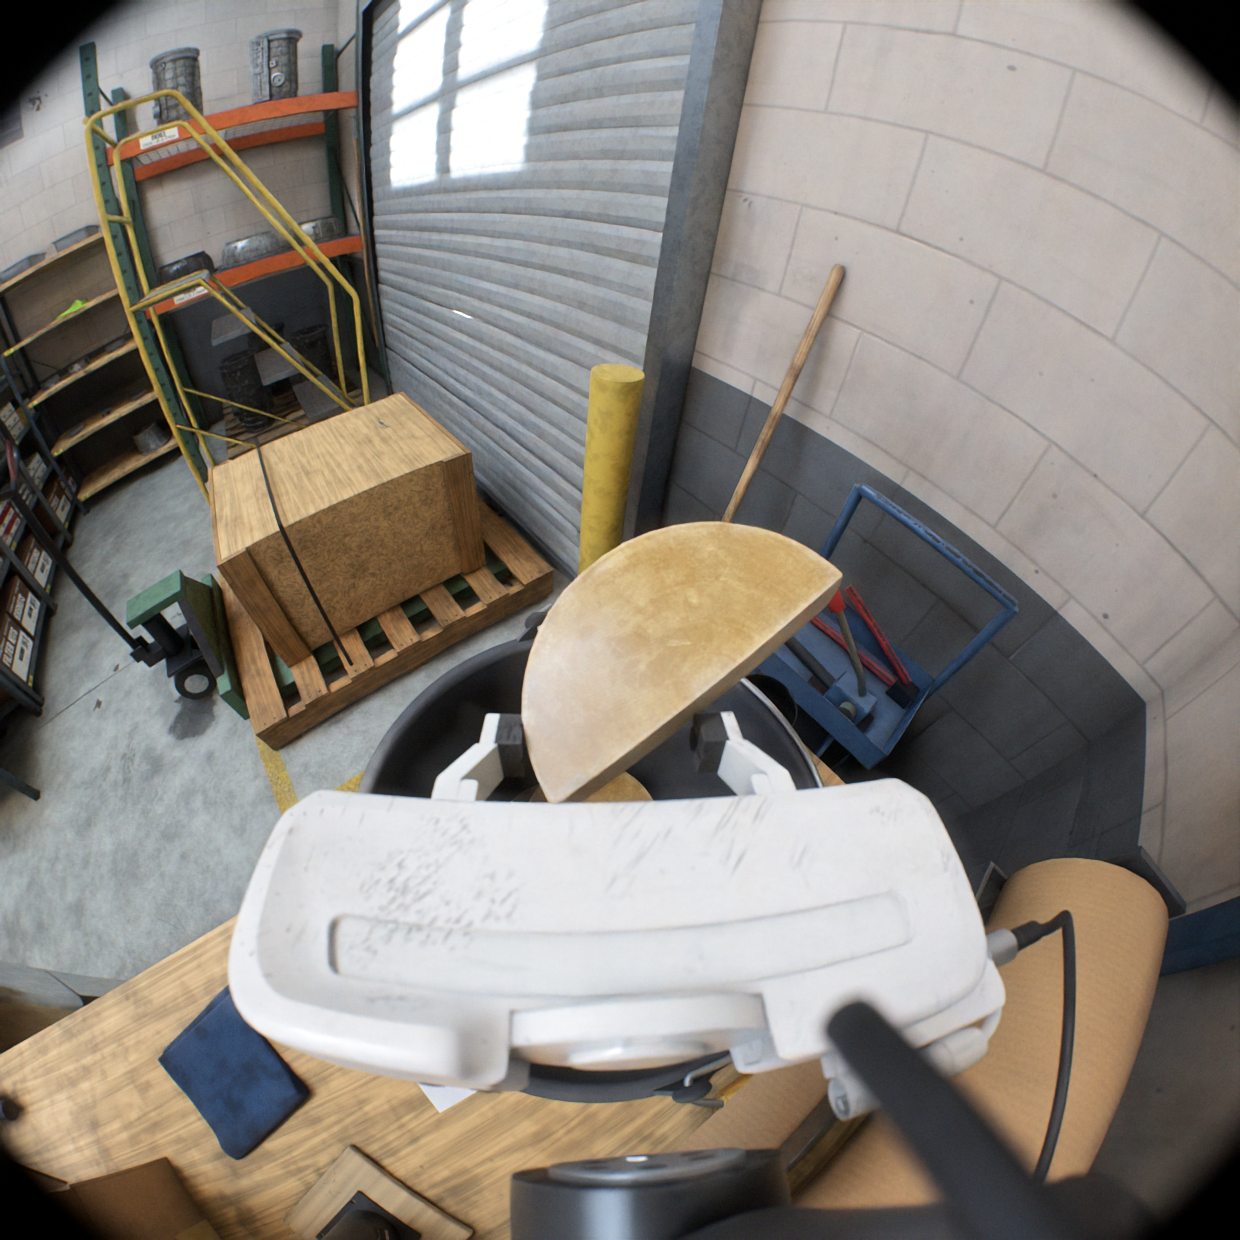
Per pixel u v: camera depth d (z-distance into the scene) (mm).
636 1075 172
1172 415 344
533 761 153
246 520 1061
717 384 1030
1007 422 583
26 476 1240
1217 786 269
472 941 87
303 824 102
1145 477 422
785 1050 67
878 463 826
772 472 1047
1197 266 199
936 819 115
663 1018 64
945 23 212
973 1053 64
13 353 1002
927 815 116
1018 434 577
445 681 292
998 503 664
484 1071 60
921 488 778
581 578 178
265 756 1262
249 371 1993
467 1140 265
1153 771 418
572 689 161
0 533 994
